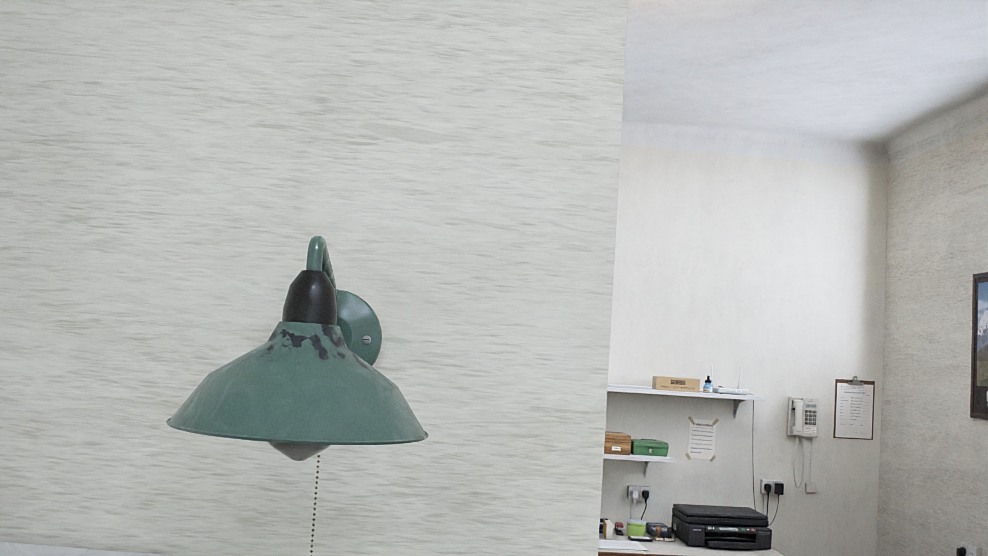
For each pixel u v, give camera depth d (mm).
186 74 822
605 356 823
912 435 4416
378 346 799
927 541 4194
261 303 808
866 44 3431
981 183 3973
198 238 810
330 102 828
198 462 792
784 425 4719
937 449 4177
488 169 832
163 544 783
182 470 790
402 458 803
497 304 821
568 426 815
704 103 4371
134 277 803
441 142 831
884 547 4600
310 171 821
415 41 839
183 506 787
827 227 4831
